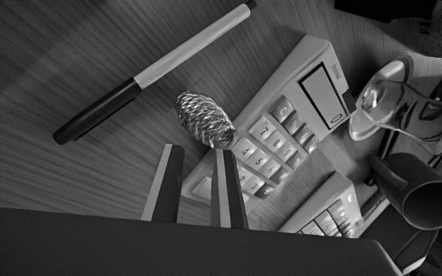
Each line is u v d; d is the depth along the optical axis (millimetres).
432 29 290
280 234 63
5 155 144
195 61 177
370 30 263
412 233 611
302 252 59
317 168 358
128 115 171
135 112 172
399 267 601
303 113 238
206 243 59
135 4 140
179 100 181
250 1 168
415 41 324
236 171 109
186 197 243
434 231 595
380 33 275
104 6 133
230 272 54
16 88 131
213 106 162
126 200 207
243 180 245
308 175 354
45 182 164
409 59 303
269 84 212
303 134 250
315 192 384
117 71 153
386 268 58
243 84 210
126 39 147
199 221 274
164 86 174
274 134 230
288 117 228
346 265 58
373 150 438
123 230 60
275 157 257
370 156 428
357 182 477
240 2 172
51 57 132
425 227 385
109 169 184
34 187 162
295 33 211
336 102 245
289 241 62
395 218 641
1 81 126
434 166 764
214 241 60
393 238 623
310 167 346
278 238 62
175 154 115
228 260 56
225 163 113
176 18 155
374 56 291
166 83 174
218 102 205
